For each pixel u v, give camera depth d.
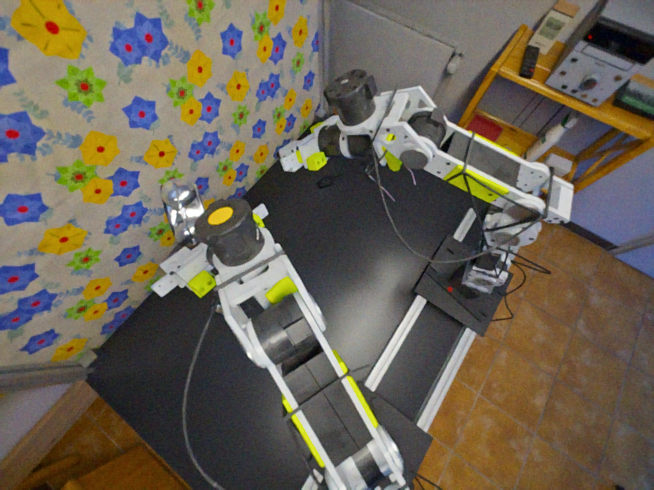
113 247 0.625
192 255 0.379
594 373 1.475
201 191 0.763
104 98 0.447
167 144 0.591
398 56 1.439
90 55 0.402
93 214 0.542
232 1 0.533
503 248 0.521
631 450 1.355
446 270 0.817
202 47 0.535
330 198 0.949
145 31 0.442
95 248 0.588
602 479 1.313
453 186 0.972
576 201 1.588
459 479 1.306
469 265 0.674
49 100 0.393
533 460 1.336
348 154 0.468
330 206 0.938
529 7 1.073
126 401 0.729
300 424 0.275
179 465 0.682
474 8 1.175
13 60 0.344
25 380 0.583
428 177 0.984
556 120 1.324
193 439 0.701
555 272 1.667
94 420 1.372
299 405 0.276
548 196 0.392
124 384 0.743
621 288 1.638
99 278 0.641
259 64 0.679
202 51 0.539
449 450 1.347
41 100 0.386
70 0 0.355
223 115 0.675
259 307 0.818
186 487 1.283
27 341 0.579
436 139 0.380
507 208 0.410
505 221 0.451
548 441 1.364
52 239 0.504
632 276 1.665
